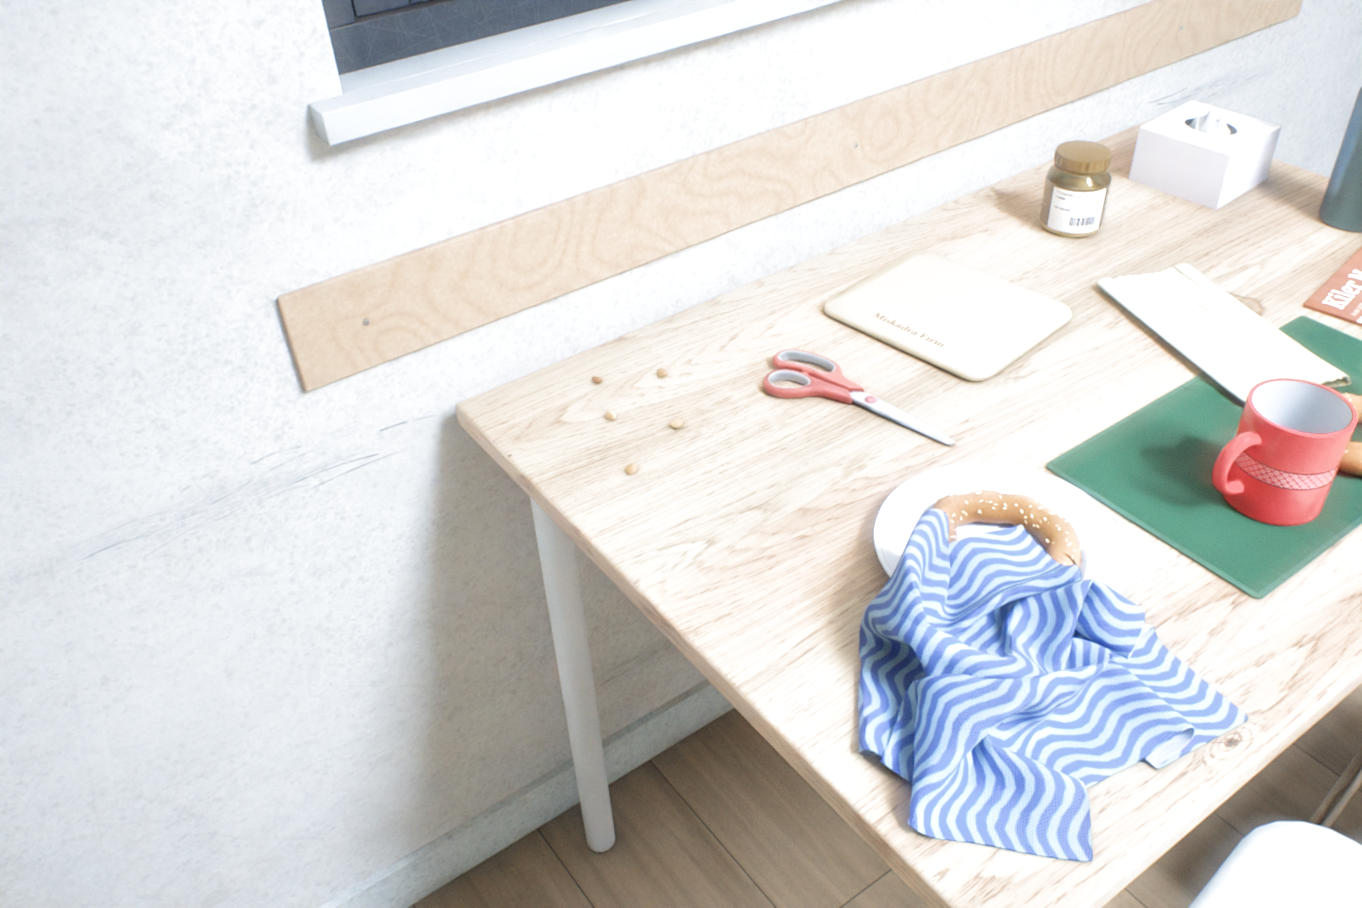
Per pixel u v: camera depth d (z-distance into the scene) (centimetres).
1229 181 137.1
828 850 155.1
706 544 95.3
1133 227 135.7
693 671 165.6
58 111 82.1
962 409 108.7
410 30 99.1
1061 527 90.5
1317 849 101.8
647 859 155.1
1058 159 130.6
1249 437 90.4
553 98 105.6
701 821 159.5
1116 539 91.3
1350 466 97.3
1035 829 72.8
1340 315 118.2
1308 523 94.1
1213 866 151.1
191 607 109.5
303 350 102.0
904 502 95.9
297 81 91.1
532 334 117.7
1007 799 74.3
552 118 106.5
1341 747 164.9
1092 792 75.1
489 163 104.9
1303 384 93.8
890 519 94.2
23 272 86.0
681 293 127.3
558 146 108.4
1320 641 84.5
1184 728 76.4
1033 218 138.5
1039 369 113.4
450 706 138.3
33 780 108.6
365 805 138.0
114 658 107.2
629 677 157.1
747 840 156.8
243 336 99.0
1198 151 136.9
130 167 86.9
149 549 103.8
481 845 153.9
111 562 102.2
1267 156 141.3
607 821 152.4
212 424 101.4
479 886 153.0
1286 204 138.8
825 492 100.0
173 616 108.8
